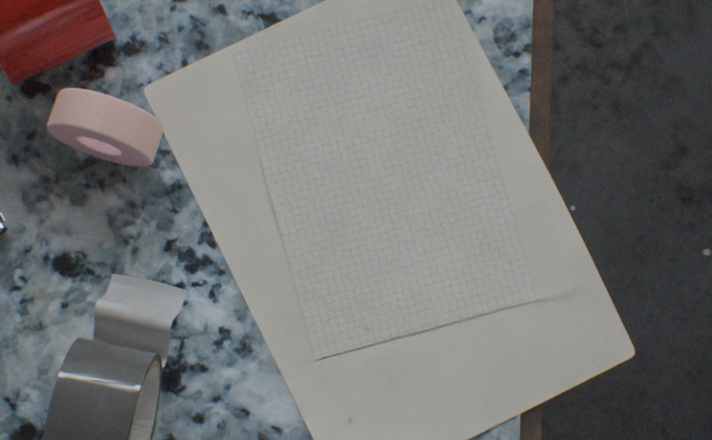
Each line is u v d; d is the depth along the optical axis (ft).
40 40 3.636
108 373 3.414
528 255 3.745
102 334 3.660
